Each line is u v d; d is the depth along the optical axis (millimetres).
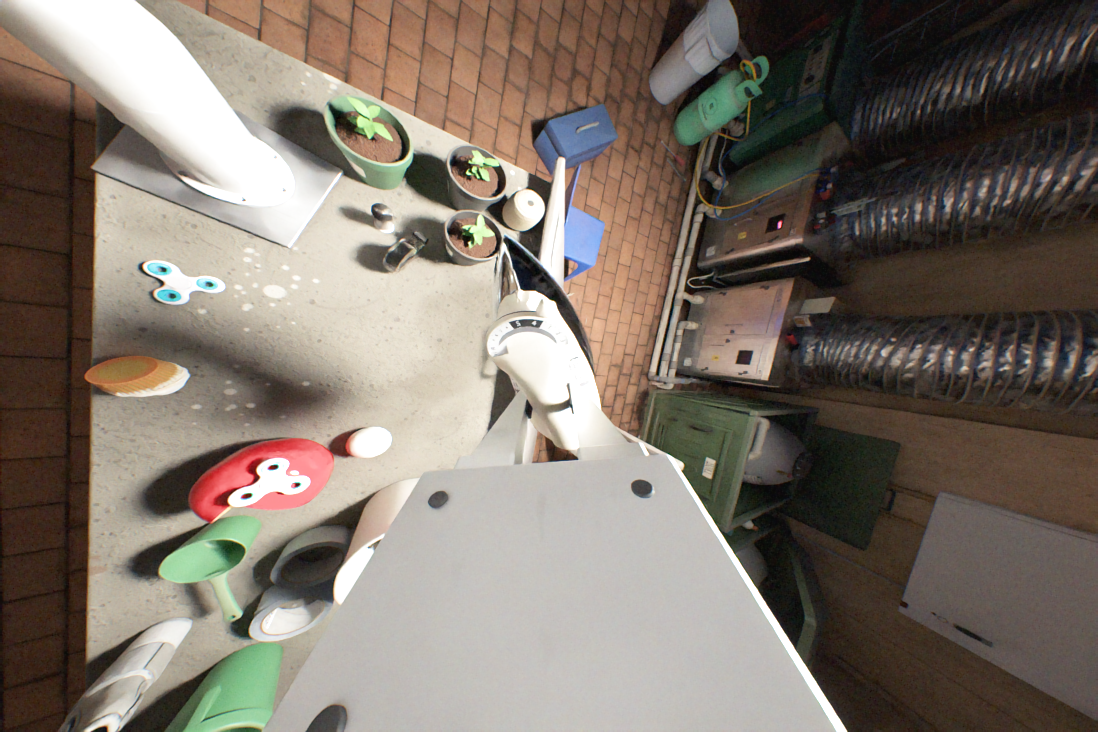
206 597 411
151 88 203
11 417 741
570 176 1447
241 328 380
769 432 1793
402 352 487
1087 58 1226
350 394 458
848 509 1836
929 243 1568
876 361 1512
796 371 1824
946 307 1787
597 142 1304
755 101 1917
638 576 52
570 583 53
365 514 453
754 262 1861
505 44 1184
